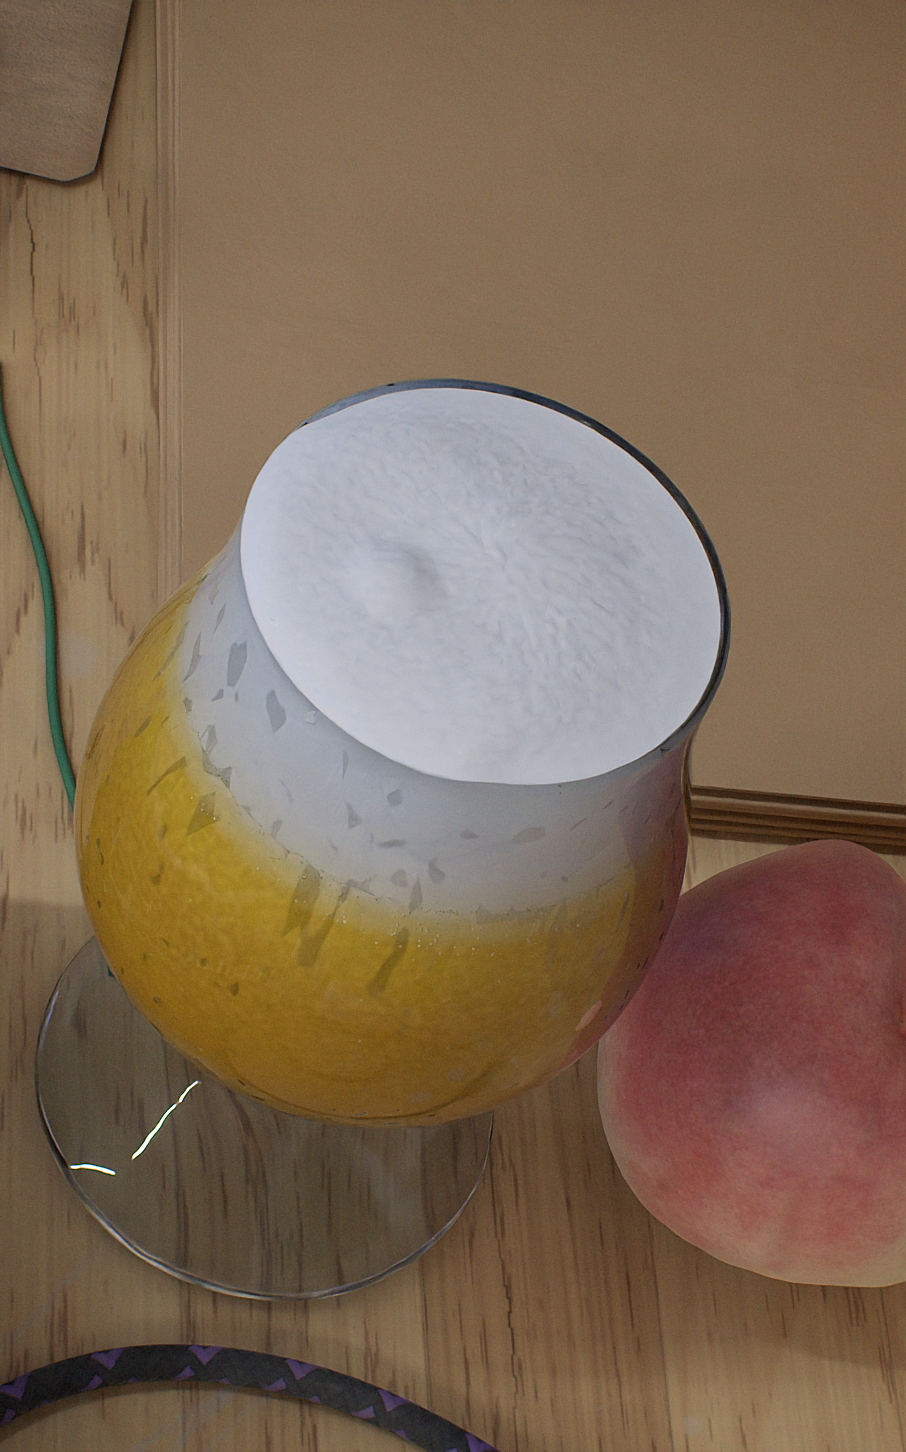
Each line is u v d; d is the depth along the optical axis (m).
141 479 0.669
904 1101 0.549
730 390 0.699
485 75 0.734
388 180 0.708
